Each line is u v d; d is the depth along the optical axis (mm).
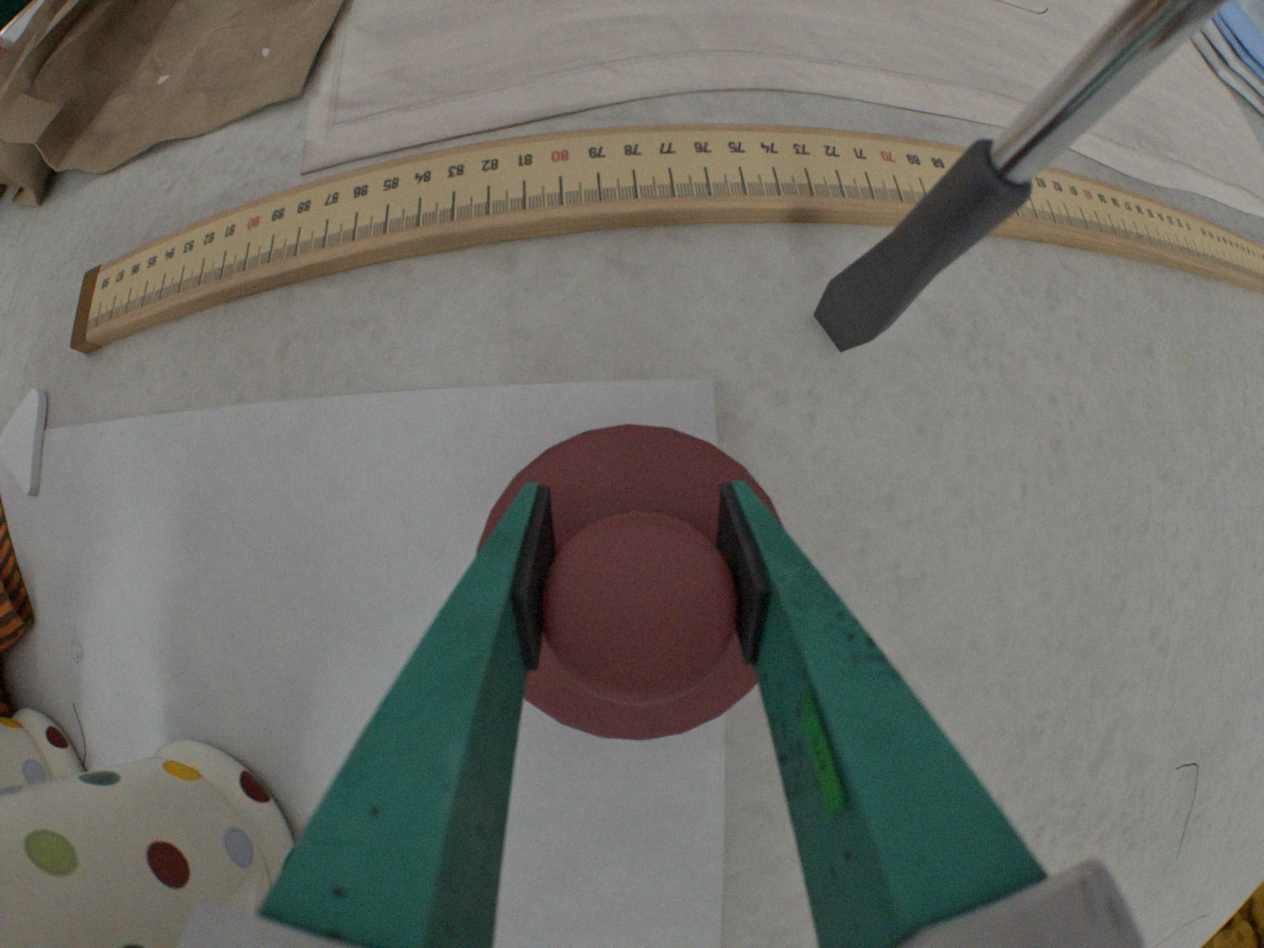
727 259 138
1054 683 128
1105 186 142
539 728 121
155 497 122
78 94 113
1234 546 137
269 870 94
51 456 120
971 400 136
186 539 121
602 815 119
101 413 125
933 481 133
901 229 83
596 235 137
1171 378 143
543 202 128
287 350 130
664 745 122
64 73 99
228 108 136
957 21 158
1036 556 132
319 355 130
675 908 116
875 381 136
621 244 137
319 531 124
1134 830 121
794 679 60
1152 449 139
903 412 135
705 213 132
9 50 119
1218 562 136
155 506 122
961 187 64
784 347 135
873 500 132
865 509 132
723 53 146
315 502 125
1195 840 120
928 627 129
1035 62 159
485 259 135
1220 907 113
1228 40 155
